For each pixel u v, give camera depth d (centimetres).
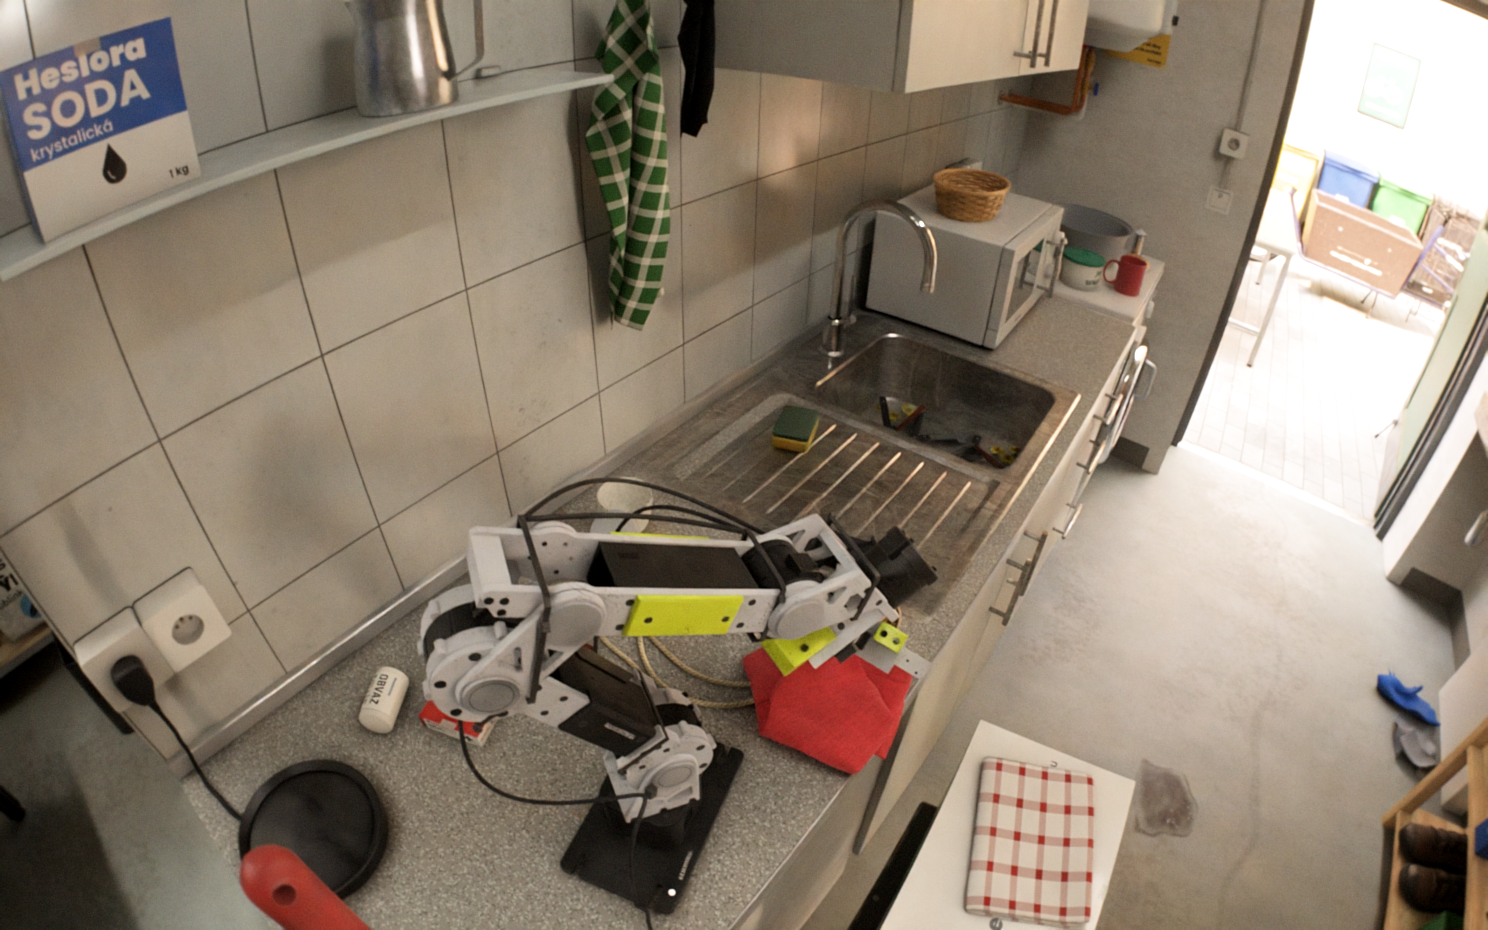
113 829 132.6
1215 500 254.0
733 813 75.1
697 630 52.7
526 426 103.2
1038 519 145.8
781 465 125.1
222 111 52.3
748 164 120.2
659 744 59.3
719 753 80.0
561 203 91.7
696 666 91.1
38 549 50.6
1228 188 200.5
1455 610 196.9
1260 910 130.6
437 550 97.5
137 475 58.2
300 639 82.3
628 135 86.1
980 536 111.0
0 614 143.8
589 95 87.3
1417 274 471.4
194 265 56.3
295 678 81.8
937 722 145.3
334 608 85.6
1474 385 185.2
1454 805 139.0
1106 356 161.6
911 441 130.8
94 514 55.1
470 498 99.3
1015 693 186.6
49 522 51.0
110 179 38.6
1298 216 524.4
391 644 90.7
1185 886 138.7
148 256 52.1
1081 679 189.7
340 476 79.9
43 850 121.7
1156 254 227.2
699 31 88.2
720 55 101.1
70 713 156.3
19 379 45.0
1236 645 197.2
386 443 84.0
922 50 87.4
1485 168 420.2
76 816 132.2
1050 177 237.4
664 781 63.1
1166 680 188.1
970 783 89.0
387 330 78.1
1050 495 148.1
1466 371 188.4
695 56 89.9
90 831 130.2
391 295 76.7
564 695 51.9
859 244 165.0
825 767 79.9
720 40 99.7
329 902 23.9
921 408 160.0
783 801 76.4
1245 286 444.5
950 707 154.5
